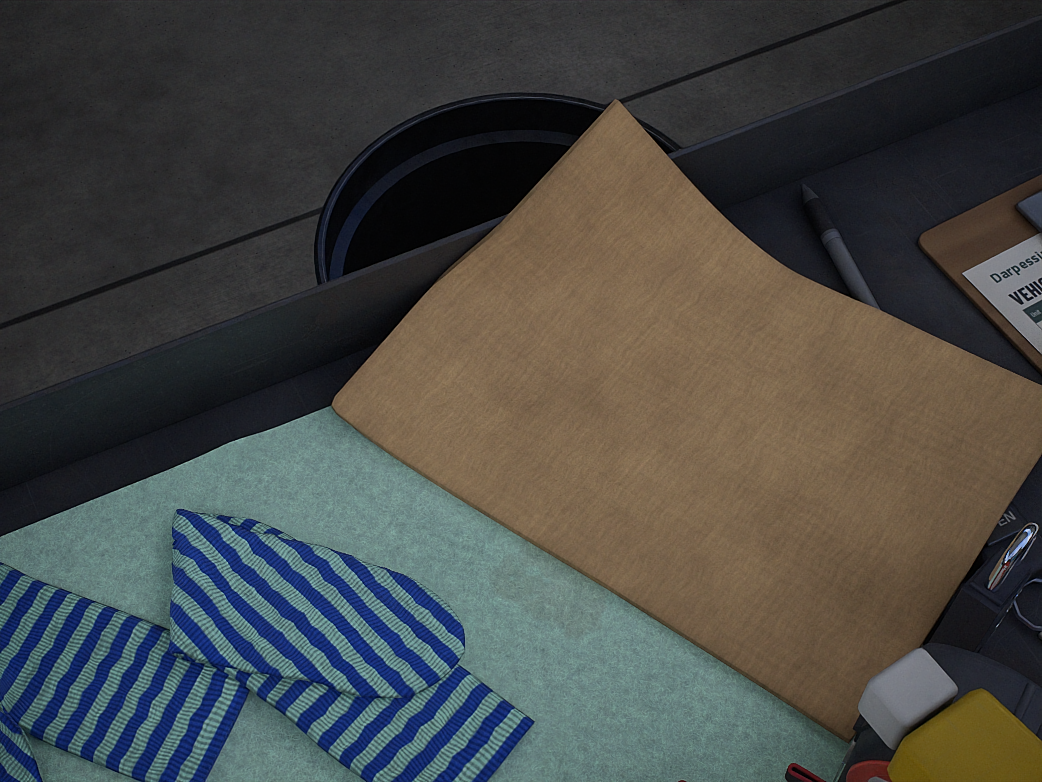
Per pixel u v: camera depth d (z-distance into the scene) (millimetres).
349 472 728
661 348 764
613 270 774
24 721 649
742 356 762
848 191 835
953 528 691
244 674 661
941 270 802
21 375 1894
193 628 664
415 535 708
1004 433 718
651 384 752
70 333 1932
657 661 671
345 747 642
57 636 675
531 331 760
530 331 760
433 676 659
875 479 711
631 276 777
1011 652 677
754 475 721
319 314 735
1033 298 787
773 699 660
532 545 704
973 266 800
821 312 775
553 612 684
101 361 1906
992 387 736
